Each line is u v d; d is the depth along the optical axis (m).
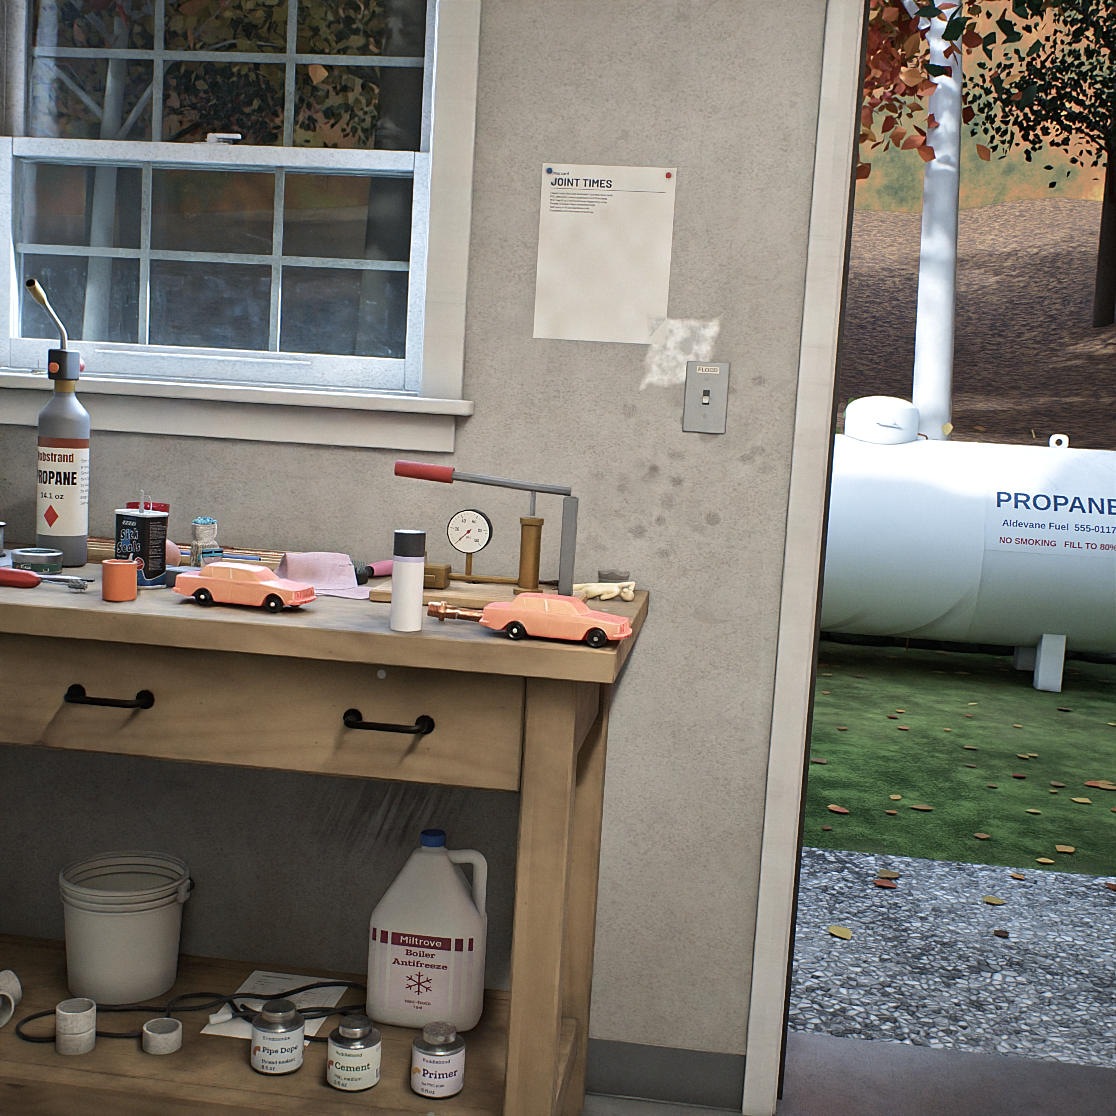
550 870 1.790
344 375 2.481
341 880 2.425
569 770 1.774
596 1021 2.390
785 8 2.175
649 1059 2.380
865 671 6.518
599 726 2.218
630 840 2.348
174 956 2.248
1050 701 6.065
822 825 4.017
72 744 1.869
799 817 2.349
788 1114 2.363
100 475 2.406
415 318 2.453
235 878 2.451
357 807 2.407
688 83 2.206
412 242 2.440
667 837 2.339
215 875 2.455
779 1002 2.333
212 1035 2.104
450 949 2.141
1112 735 5.463
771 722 2.293
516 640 1.751
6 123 2.553
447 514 2.331
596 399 2.278
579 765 2.229
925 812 4.241
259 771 2.424
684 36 2.199
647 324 2.253
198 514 2.389
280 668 1.819
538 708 1.769
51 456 2.130
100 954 2.168
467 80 2.236
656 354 2.257
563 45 2.225
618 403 2.274
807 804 4.253
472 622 1.869
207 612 1.824
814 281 2.199
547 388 2.287
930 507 6.146
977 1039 2.701
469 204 2.256
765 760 2.303
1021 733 5.403
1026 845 3.968
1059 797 4.503
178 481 2.388
